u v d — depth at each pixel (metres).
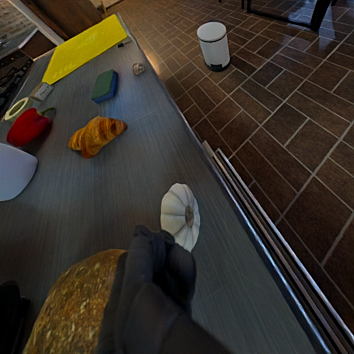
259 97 1.033
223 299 0.142
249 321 0.131
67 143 0.344
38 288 0.190
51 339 0.120
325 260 0.530
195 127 1.032
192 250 0.170
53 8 2.055
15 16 1.771
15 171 0.283
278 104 0.959
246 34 1.560
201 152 0.239
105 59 0.585
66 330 0.120
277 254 0.569
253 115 0.962
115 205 0.226
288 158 0.757
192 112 1.122
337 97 0.878
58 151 0.336
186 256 0.085
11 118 0.474
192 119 1.081
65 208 0.246
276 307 0.131
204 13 2.228
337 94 0.889
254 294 0.139
